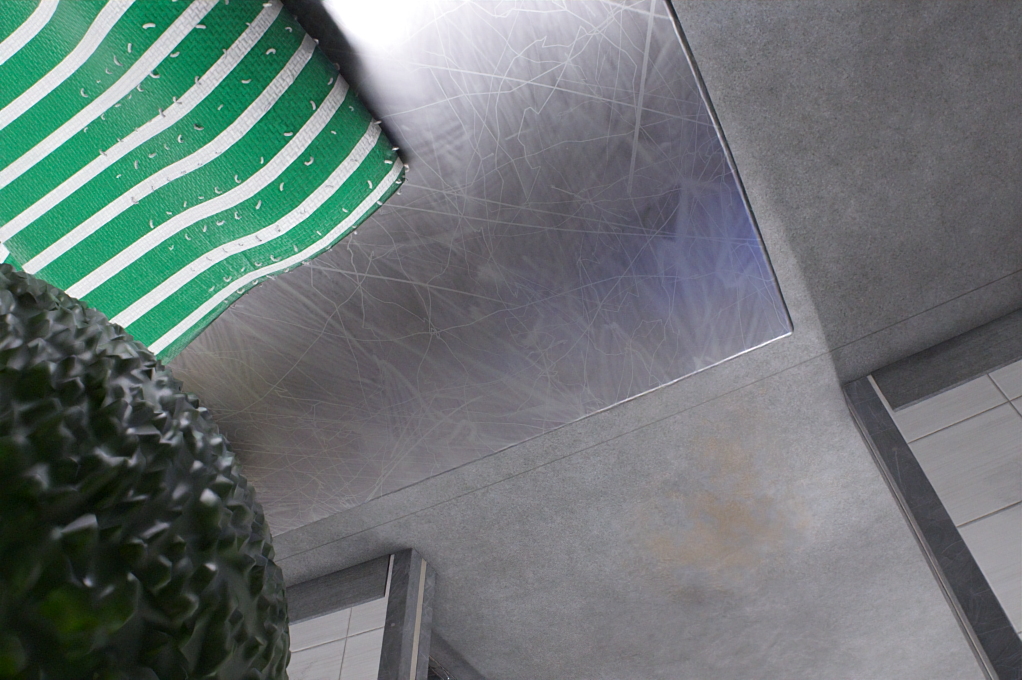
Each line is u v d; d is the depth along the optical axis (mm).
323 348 268
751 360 1392
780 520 1649
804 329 1355
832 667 2027
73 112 194
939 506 1128
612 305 259
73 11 163
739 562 1729
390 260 248
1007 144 1148
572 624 1854
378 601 1589
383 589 1603
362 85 215
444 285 254
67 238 215
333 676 1474
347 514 1613
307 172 197
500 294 256
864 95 1107
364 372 274
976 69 1079
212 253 220
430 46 209
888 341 1373
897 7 1029
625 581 1757
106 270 222
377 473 303
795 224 1234
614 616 1838
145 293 229
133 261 221
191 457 51
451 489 1571
